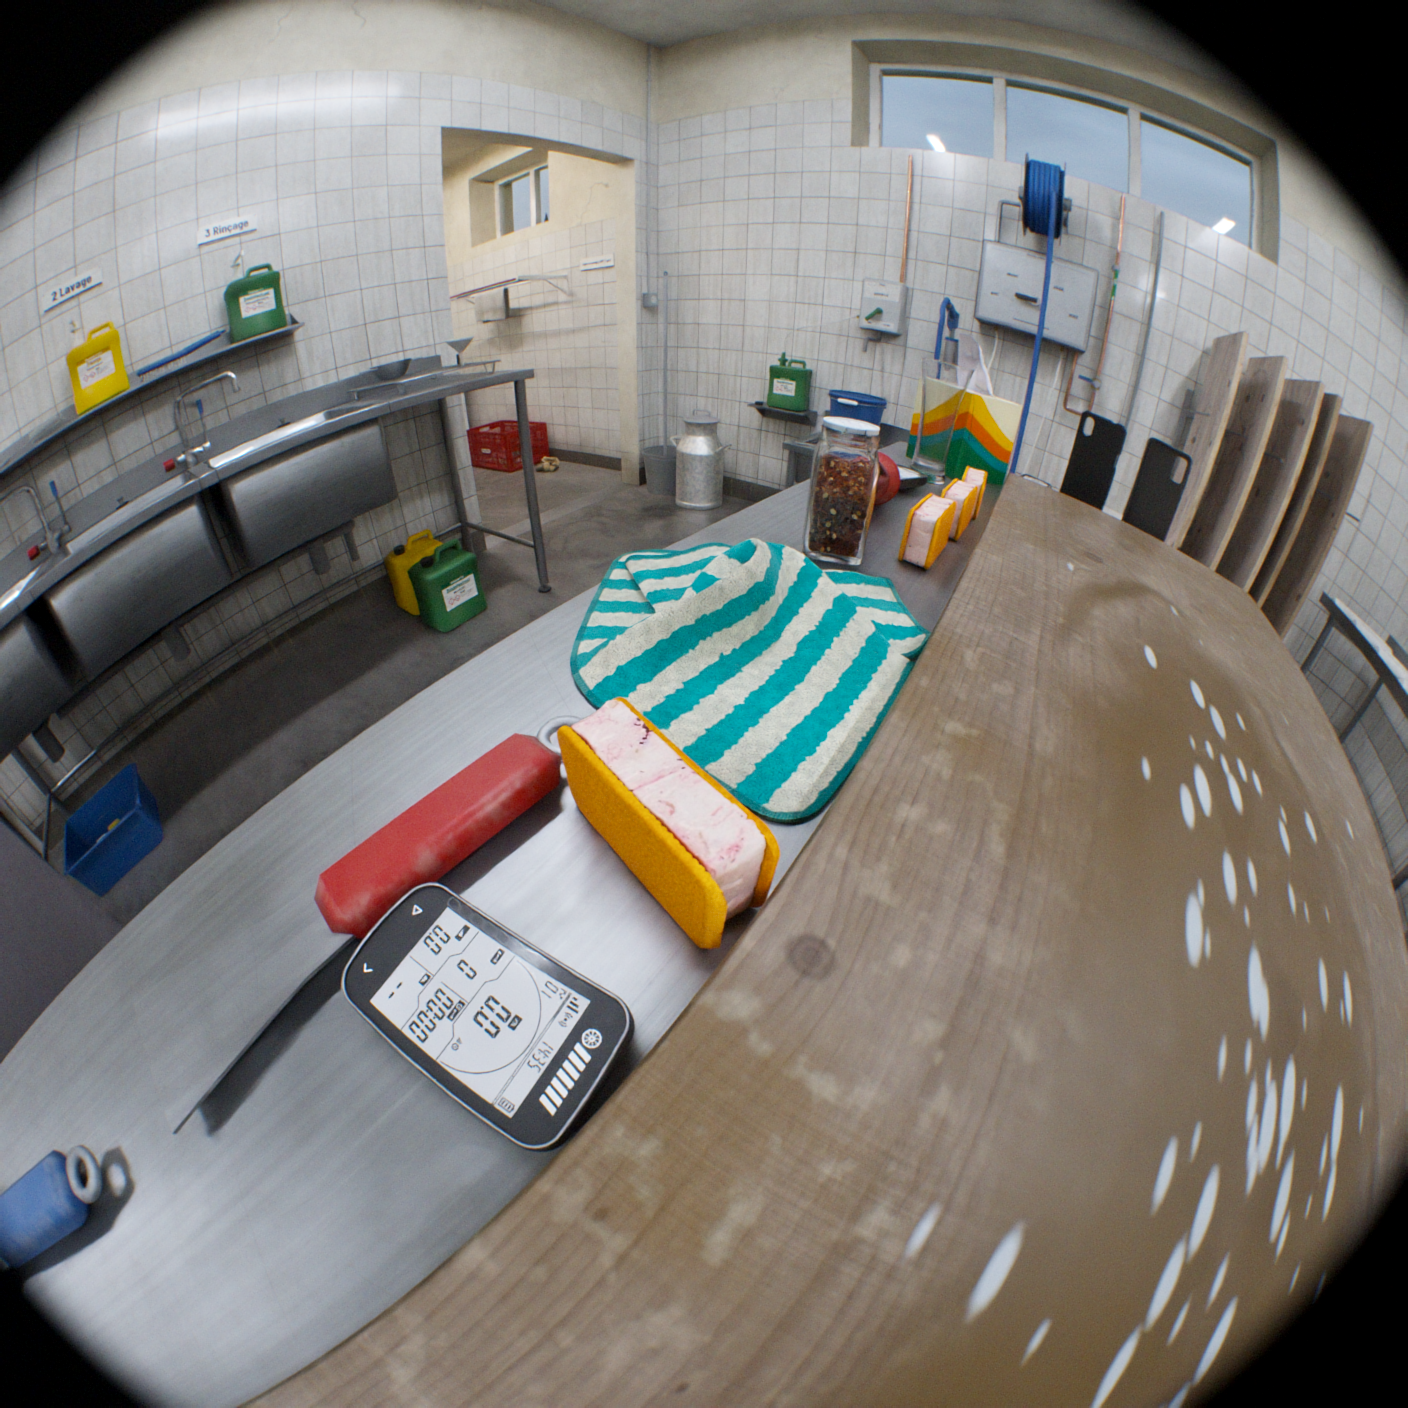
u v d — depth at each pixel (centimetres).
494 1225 7.2
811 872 14.0
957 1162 7.8
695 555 32.8
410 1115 10.7
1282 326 52.2
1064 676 21.1
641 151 158.9
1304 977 7.7
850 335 191.9
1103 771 16.3
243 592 145.9
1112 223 81.8
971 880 13.5
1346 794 13.7
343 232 100.4
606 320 261.1
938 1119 8.7
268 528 103.5
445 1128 10.6
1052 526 39.3
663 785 14.4
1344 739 91.0
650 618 23.7
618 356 254.1
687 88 126.9
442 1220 8.5
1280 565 89.3
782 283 191.8
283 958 12.7
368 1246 7.4
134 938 12.6
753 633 26.1
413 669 166.3
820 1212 7.5
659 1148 8.7
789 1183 8.0
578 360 293.0
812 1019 10.9
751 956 12.2
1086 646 23.4
